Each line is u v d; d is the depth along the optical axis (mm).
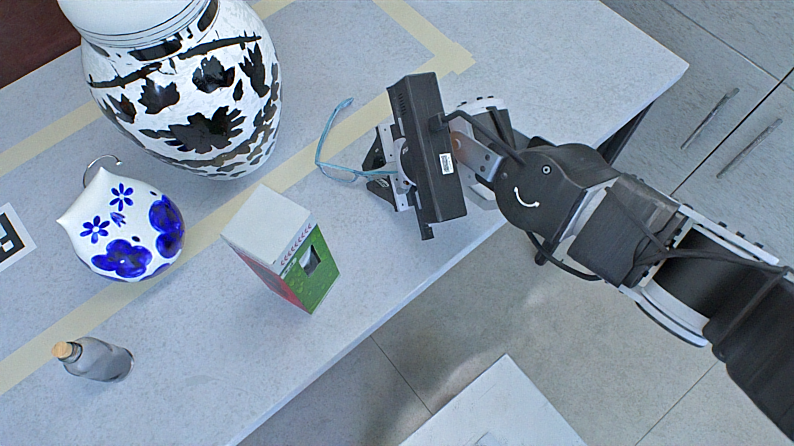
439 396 1312
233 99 508
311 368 557
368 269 602
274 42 754
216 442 529
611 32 740
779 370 258
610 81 704
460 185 422
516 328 1378
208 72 481
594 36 738
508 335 1371
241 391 549
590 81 705
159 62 462
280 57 741
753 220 986
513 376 872
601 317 1383
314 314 581
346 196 643
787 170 863
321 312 582
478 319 1392
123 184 519
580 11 759
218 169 595
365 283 595
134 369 562
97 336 579
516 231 1496
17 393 556
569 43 734
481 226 620
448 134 419
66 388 556
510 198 415
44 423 542
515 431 836
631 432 1262
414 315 1402
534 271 1443
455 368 1340
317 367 557
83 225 491
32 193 660
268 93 549
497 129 445
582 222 397
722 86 866
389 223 626
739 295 337
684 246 364
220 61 485
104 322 586
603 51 726
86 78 501
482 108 442
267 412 543
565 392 1306
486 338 1370
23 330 585
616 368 1326
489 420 844
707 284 346
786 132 824
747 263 310
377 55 737
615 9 946
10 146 692
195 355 567
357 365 1352
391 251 610
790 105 792
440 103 417
